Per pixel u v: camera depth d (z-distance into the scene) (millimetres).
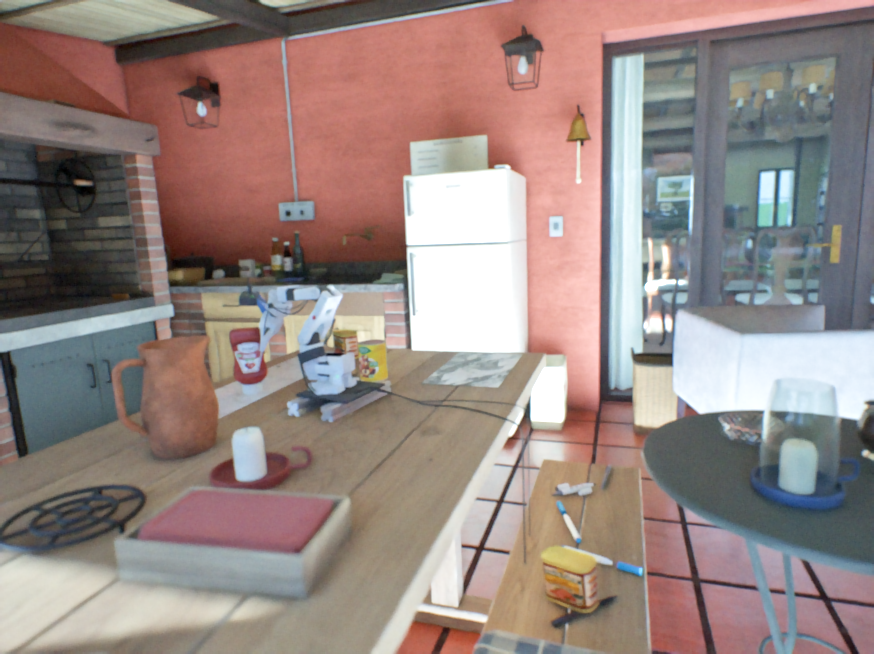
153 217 3225
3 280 3160
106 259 3286
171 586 623
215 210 4001
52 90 2796
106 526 762
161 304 3296
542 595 1045
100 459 1003
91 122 2806
